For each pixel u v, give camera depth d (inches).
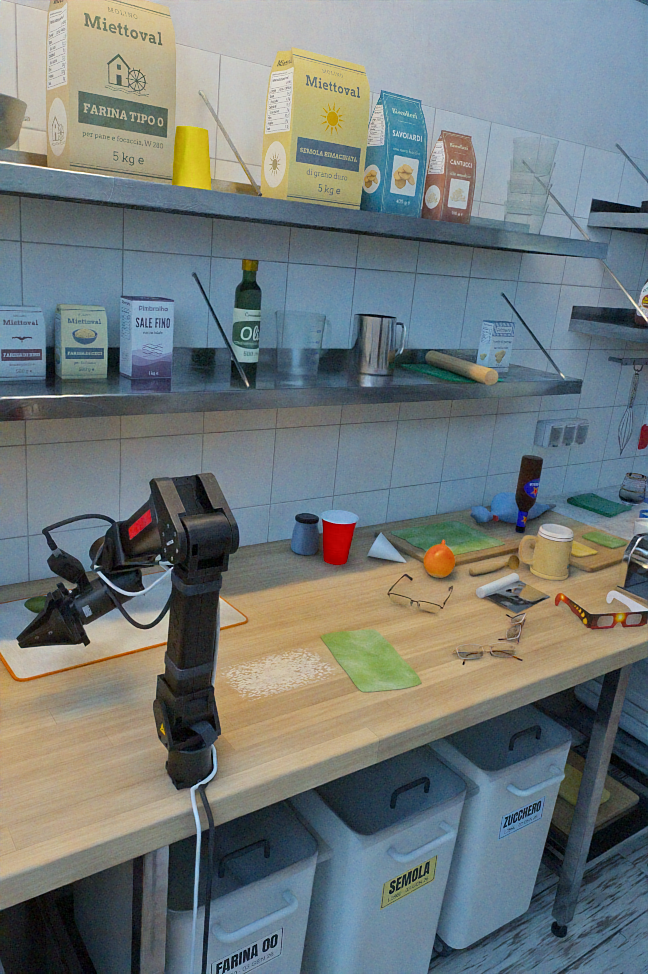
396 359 81.17
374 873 57.91
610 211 93.95
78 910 68.32
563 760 70.47
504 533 87.12
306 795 61.28
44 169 46.55
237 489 74.57
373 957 61.57
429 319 82.40
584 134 87.75
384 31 69.34
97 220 59.80
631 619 66.48
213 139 63.21
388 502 86.82
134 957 45.79
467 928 70.40
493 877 70.04
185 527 37.73
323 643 59.03
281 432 75.60
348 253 74.03
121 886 56.17
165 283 64.41
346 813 77.05
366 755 47.85
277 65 60.80
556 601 69.51
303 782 45.23
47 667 52.08
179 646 40.00
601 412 105.20
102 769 43.00
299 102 59.27
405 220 63.15
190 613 39.25
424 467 88.51
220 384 60.43
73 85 49.61
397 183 67.32
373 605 66.20
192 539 37.48
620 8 85.27
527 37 78.94
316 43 65.94
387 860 58.40
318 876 61.30
